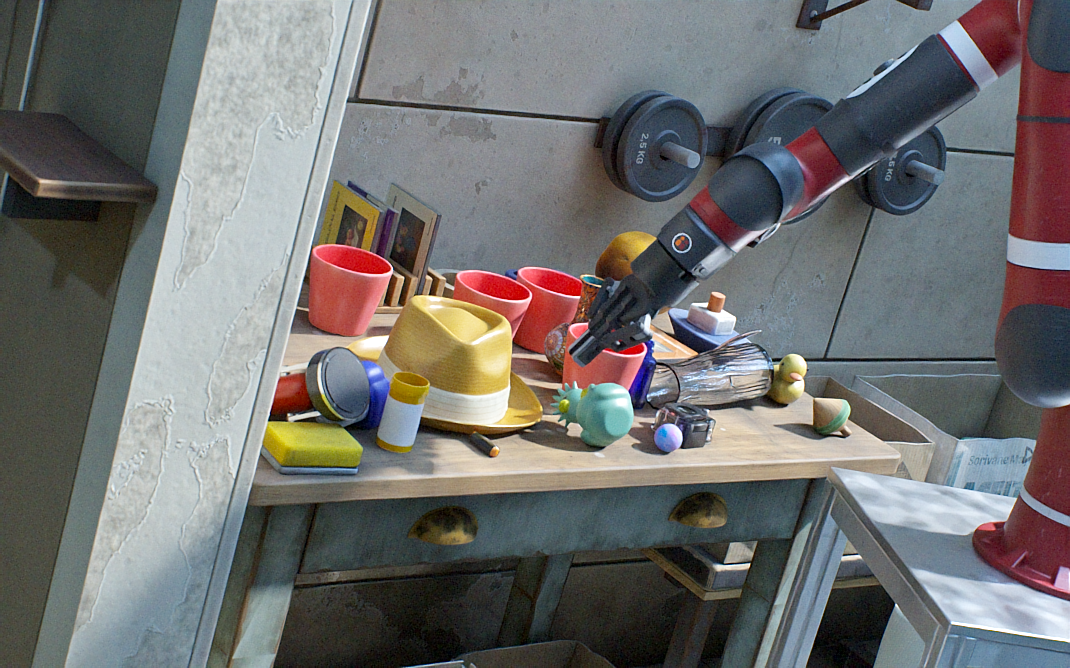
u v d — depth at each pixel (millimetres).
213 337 2409
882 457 3202
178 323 2376
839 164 2850
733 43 3658
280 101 2339
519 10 3377
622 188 3564
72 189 2274
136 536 2456
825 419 3201
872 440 3255
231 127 2317
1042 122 2653
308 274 3234
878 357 4189
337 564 2737
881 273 4099
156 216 2336
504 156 3472
